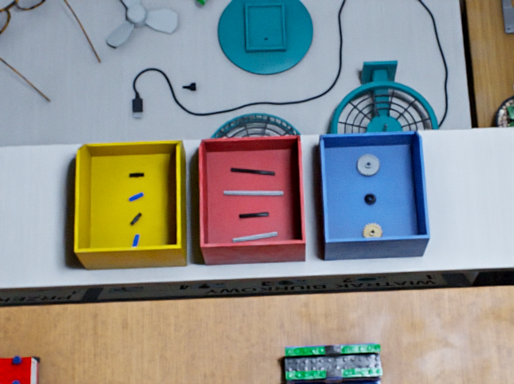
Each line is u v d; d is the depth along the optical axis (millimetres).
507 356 1147
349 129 1698
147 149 1192
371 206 1193
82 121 1696
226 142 1184
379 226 1186
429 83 1724
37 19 1748
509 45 1746
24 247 1176
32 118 1696
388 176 1204
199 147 1139
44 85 1714
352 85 1721
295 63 1722
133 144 1177
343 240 1111
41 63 1725
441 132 1224
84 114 1700
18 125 1693
